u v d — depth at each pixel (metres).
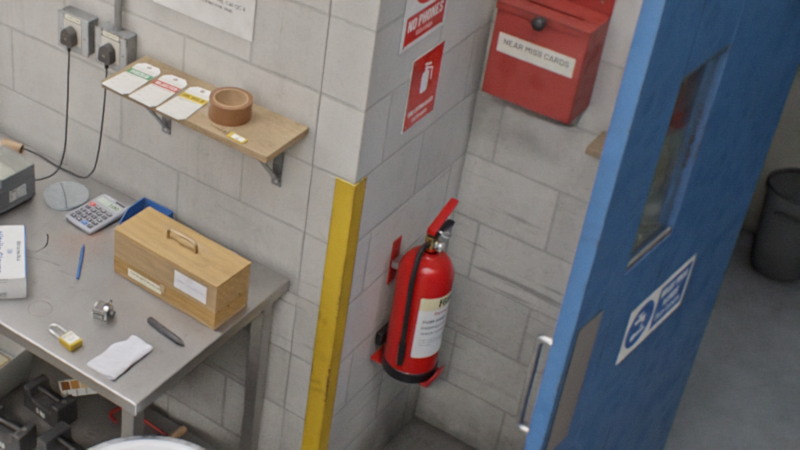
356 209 3.175
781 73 2.856
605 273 2.542
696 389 4.374
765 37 2.650
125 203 3.613
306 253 3.320
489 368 3.922
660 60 2.251
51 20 3.538
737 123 2.770
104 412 3.875
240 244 3.459
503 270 3.728
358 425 3.818
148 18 3.305
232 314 3.244
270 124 3.129
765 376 4.442
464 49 3.329
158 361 3.108
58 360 3.105
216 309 3.169
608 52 3.230
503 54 3.276
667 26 2.204
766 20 2.605
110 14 3.384
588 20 3.152
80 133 3.670
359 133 3.040
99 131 3.615
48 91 3.677
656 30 2.180
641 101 2.269
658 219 2.708
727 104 2.657
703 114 2.605
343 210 3.171
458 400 4.059
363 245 3.310
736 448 4.162
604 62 3.249
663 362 3.197
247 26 3.106
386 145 3.177
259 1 3.054
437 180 3.543
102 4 3.387
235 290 3.204
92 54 3.495
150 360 3.109
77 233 3.493
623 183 2.388
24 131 3.825
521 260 3.673
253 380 3.548
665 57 2.263
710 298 3.271
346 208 3.162
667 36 2.225
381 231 3.369
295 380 3.560
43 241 3.458
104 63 3.372
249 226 3.407
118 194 3.646
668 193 2.681
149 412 3.884
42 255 3.411
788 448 4.173
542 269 3.642
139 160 3.564
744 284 4.844
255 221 3.385
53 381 3.970
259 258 3.437
